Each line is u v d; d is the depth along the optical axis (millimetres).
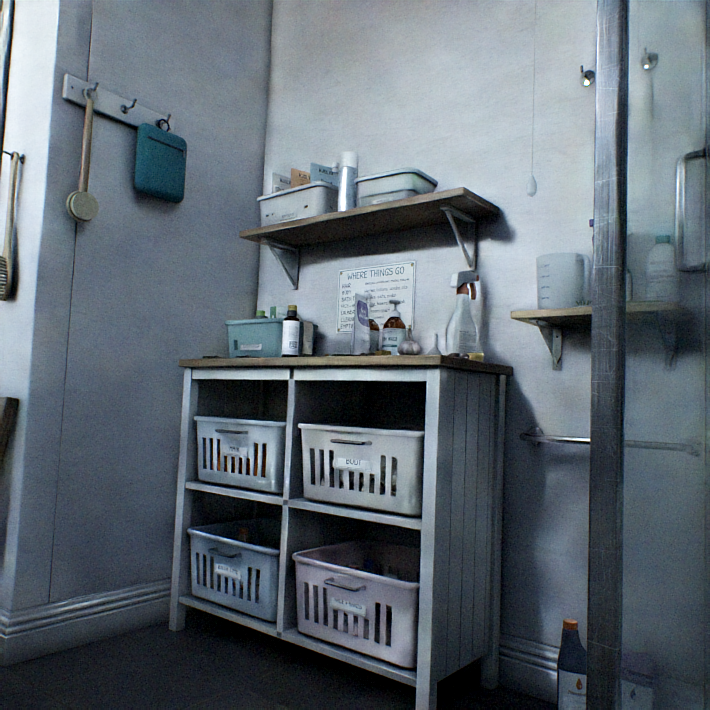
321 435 1660
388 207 1771
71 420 1813
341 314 2109
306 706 1502
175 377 2086
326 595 1785
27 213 1810
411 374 1499
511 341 1734
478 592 1603
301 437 1749
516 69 1792
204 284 2182
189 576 2002
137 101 1990
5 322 1840
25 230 1809
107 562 1893
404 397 1892
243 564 1801
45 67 1816
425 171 1953
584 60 1673
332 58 2234
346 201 1937
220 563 1861
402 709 1508
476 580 1596
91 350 1862
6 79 1961
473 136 1860
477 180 1840
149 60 2025
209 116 2208
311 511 1776
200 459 1960
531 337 1700
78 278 1834
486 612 1635
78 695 1510
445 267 1882
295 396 1733
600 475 696
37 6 1881
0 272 1773
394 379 1528
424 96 1979
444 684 1654
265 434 1787
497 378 1690
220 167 2242
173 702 1495
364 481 1570
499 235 1782
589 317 1481
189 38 2146
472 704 1548
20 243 1822
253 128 2366
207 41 2205
